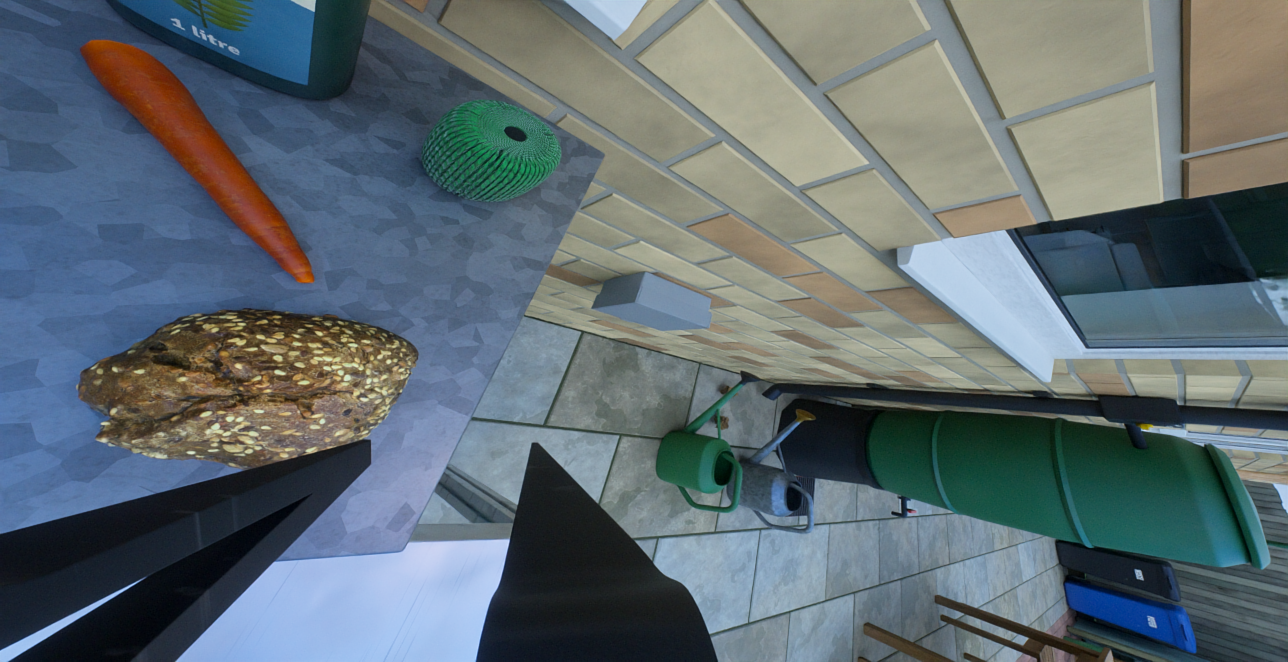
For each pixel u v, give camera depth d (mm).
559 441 1241
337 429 193
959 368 1077
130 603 62
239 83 222
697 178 409
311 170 234
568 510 66
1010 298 668
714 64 276
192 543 61
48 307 166
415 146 275
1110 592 4692
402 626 335
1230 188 314
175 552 59
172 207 195
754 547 1677
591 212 516
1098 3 207
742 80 285
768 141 341
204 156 187
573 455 1260
